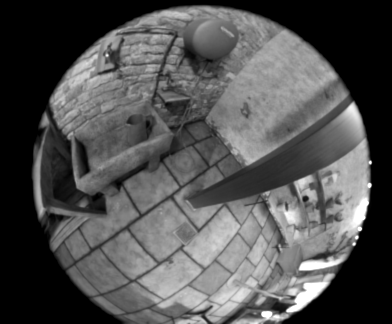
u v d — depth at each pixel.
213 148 1.626
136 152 0.519
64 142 0.261
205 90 1.037
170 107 0.994
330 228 0.645
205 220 1.151
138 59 0.290
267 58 0.528
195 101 1.155
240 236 1.263
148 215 0.915
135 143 0.626
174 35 0.206
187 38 0.225
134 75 0.401
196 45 0.273
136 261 0.656
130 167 0.597
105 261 0.473
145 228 0.851
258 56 0.579
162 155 1.218
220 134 1.743
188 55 0.458
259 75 0.780
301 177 0.248
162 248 0.837
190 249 0.946
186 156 1.358
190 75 0.709
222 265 0.990
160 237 0.878
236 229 1.272
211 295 0.724
